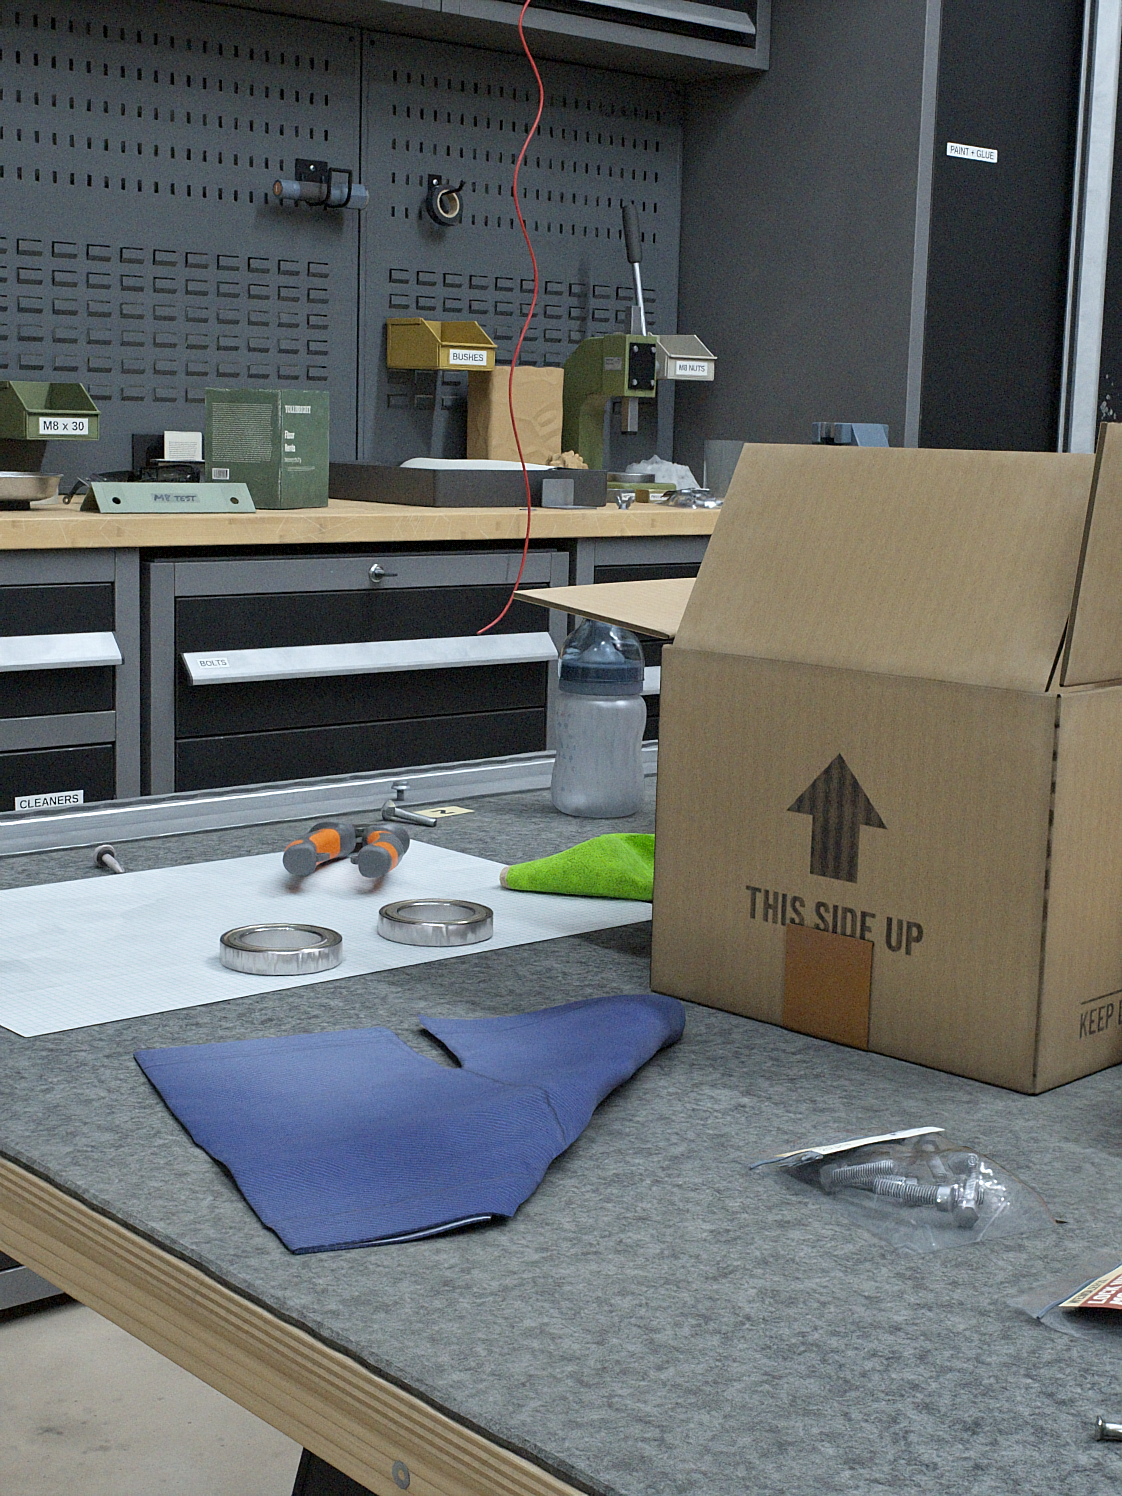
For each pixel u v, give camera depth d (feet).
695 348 11.737
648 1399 2.013
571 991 3.433
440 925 3.676
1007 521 3.019
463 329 10.816
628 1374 2.064
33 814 4.585
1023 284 11.341
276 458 8.815
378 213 10.649
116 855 4.372
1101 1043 3.064
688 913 3.367
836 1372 2.081
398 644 8.931
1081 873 2.964
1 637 7.779
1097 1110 2.905
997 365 11.291
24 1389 7.734
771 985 3.261
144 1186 2.526
